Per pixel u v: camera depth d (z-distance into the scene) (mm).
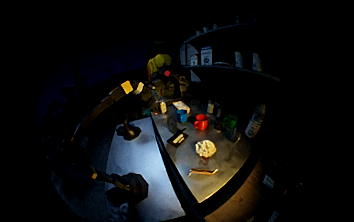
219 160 348
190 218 416
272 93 274
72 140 70
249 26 122
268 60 210
